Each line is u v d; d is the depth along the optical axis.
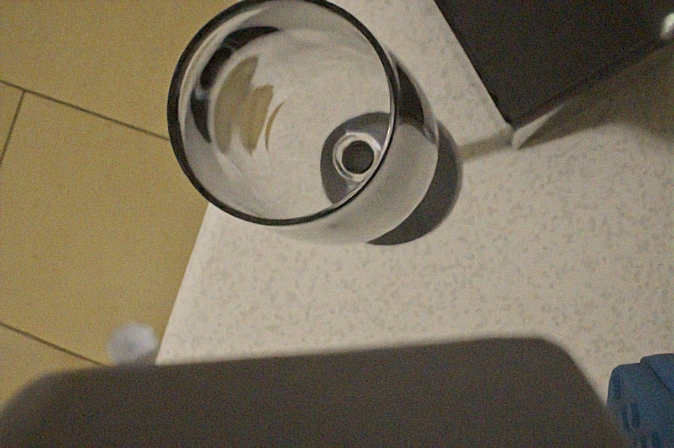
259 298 0.463
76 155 1.427
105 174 1.420
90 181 1.423
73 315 1.423
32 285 1.434
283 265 0.462
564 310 0.443
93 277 1.420
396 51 0.456
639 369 0.115
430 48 0.454
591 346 0.441
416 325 0.453
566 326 0.443
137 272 1.410
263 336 0.463
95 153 1.423
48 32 1.438
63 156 1.430
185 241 1.401
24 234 1.437
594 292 0.441
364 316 0.456
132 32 1.418
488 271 0.448
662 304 0.437
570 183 0.444
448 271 0.451
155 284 1.406
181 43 1.407
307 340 0.460
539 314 0.445
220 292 0.466
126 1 1.421
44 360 1.429
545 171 0.445
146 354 0.051
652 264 0.438
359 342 0.456
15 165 1.441
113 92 1.421
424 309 0.452
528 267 0.446
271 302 0.463
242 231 0.465
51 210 1.431
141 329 0.050
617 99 0.441
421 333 0.452
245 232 0.465
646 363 0.117
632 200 0.439
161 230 1.406
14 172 1.441
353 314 0.457
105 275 1.417
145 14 1.416
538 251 0.445
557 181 0.445
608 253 0.441
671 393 0.107
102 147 1.422
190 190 1.401
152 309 1.406
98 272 1.419
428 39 0.454
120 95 1.419
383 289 0.455
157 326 1.404
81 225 1.424
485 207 0.449
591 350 0.441
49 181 1.433
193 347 0.468
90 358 1.419
